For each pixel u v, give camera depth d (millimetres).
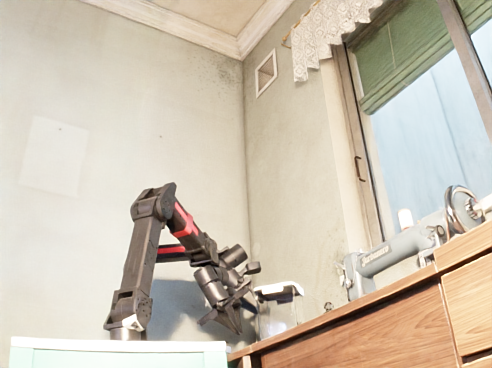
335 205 1796
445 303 728
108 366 684
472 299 671
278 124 2283
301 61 2174
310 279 1792
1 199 1555
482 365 625
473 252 691
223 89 2607
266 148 2312
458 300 689
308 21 2225
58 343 672
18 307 1415
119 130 2052
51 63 1974
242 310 1994
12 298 1416
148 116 2195
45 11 2077
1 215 1528
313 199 1911
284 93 2318
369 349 820
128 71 2245
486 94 1528
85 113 1976
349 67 2156
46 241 1599
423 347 735
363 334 842
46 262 1561
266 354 1050
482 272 671
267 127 2359
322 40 2256
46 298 1496
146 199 1108
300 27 2269
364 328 844
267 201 2178
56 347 667
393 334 789
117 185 1914
